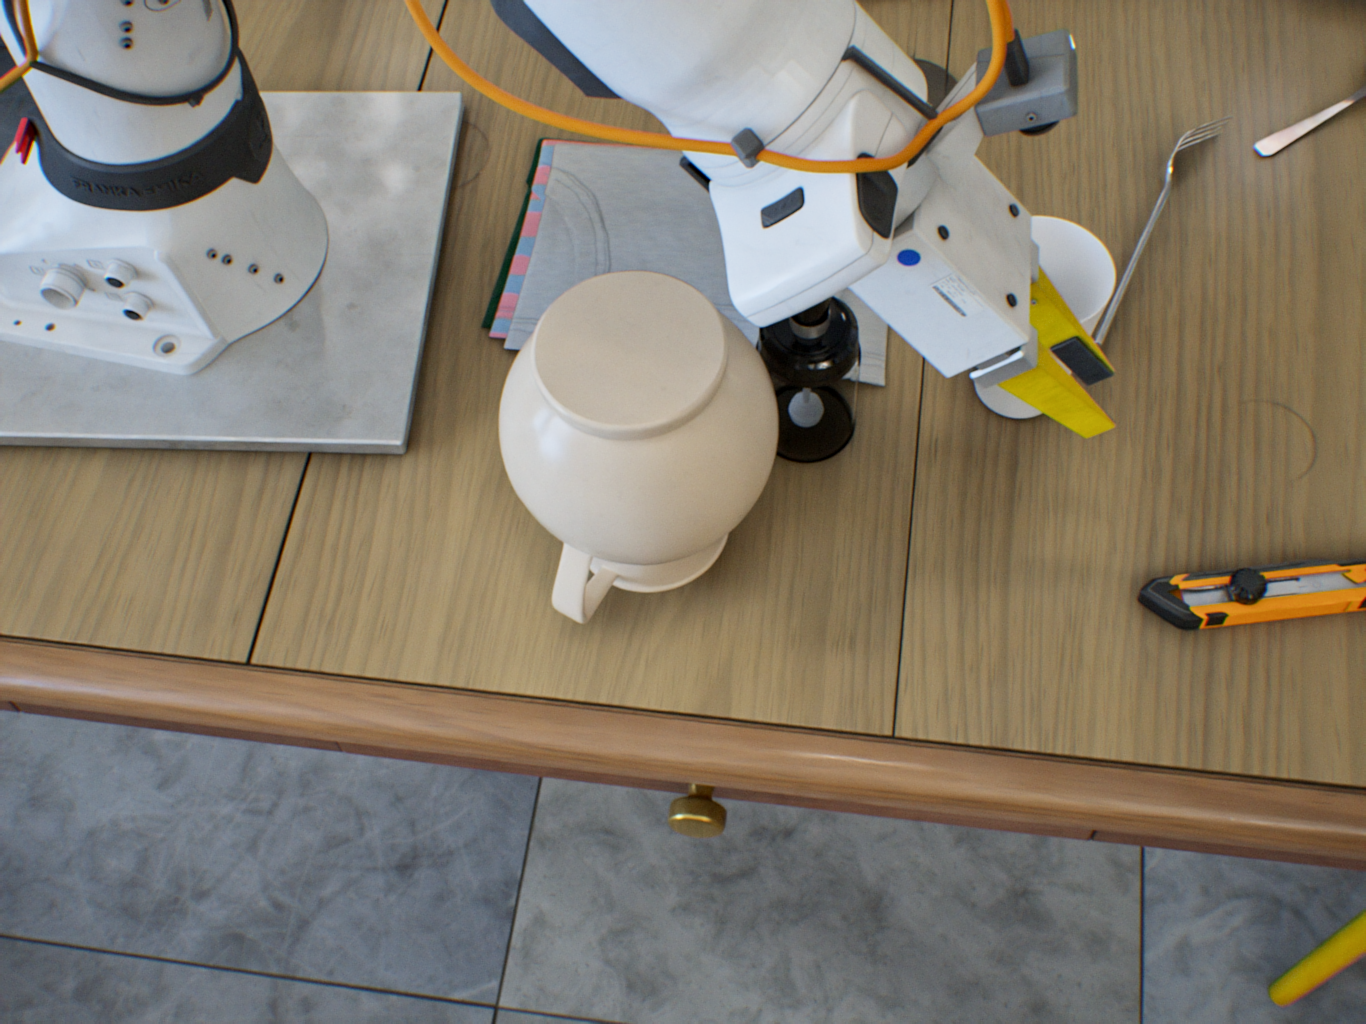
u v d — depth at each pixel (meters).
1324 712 0.843
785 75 0.599
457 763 1.007
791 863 1.601
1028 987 1.527
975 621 0.881
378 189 1.043
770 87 0.600
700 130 0.618
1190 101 1.062
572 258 1.010
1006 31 0.598
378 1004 1.552
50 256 0.946
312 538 0.931
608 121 1.081
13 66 2.231
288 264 0.985
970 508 0.917
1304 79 1.066
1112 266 0.865
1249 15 1.098
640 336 0.782
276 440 0.950
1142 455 0.928
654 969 1.556
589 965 1.561
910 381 0.962
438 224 1.027
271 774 1.678
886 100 0.619
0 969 1.588
